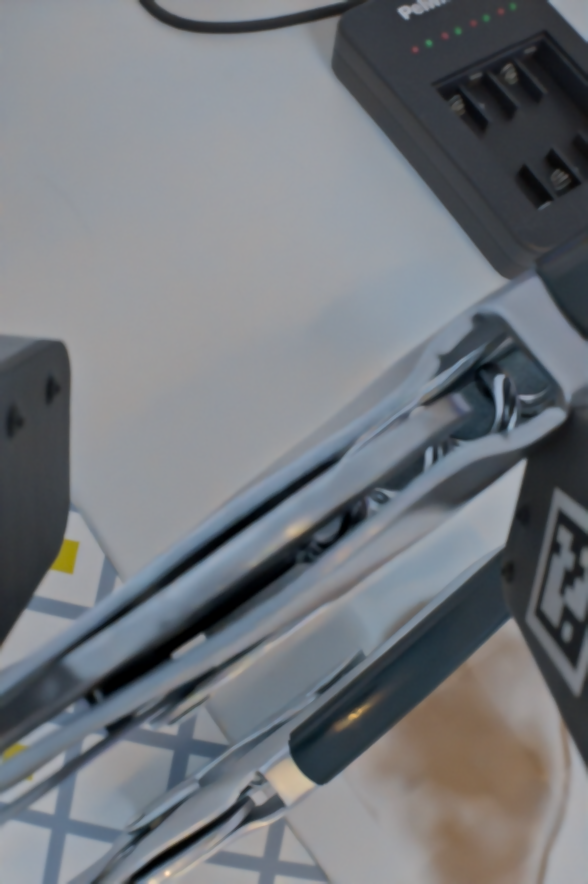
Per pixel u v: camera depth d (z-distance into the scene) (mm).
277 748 154
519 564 67
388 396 56
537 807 197
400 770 197
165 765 191
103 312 218
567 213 208
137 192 227
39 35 238
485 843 193
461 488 57
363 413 56
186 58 239
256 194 229
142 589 51
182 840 168
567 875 193
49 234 222
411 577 208
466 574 187
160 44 239
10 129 229
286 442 214
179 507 208
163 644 65
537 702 203
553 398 64
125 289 220
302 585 52
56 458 64
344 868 190
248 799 152
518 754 199
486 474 57
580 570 53
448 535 211
